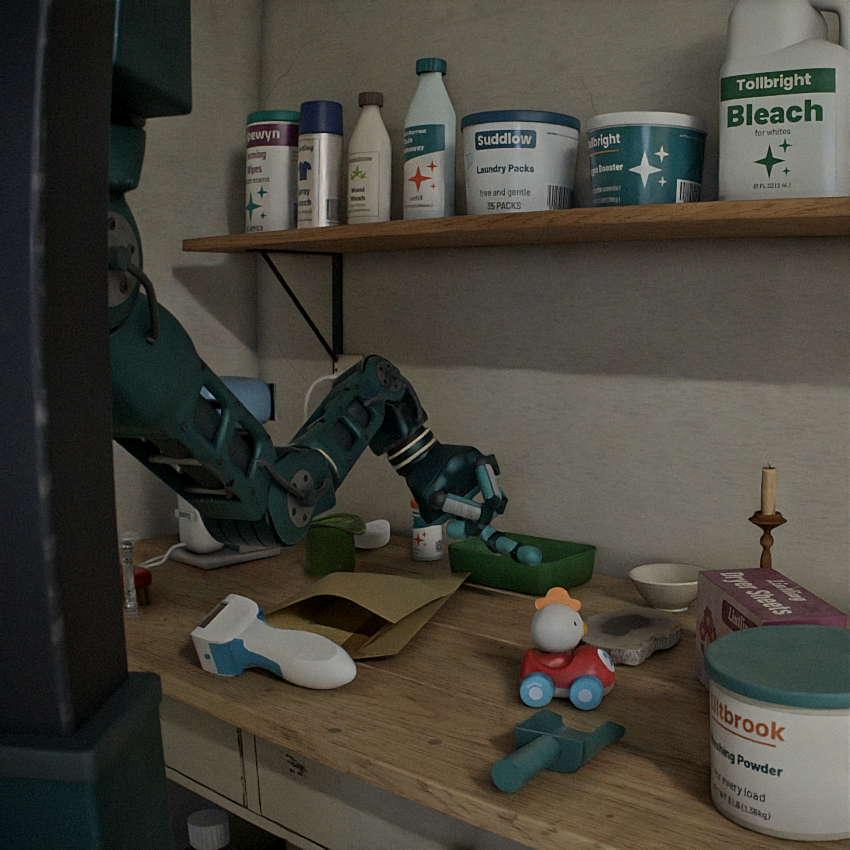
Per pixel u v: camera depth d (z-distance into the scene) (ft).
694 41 4.147
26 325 1.362
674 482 4.407
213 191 5.593
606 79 4.409
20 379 1.370
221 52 5.521
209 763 3.270
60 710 1.434
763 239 4.064
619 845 2.193
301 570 4.542
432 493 3.709
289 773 3.011
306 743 2.763
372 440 3.813
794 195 3.398
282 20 5.605
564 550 4.565
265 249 5.044
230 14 5.534
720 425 4.255
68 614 1.452
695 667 3.276
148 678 1.708
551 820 2.306
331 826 2.922
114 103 1.923
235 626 3.146
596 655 3.073
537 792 2.449
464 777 2.521
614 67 4.380
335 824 2.910
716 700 2.325
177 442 2.481
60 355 1.433
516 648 3.544
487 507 3.743
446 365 5.094
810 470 4.044
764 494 3.539
